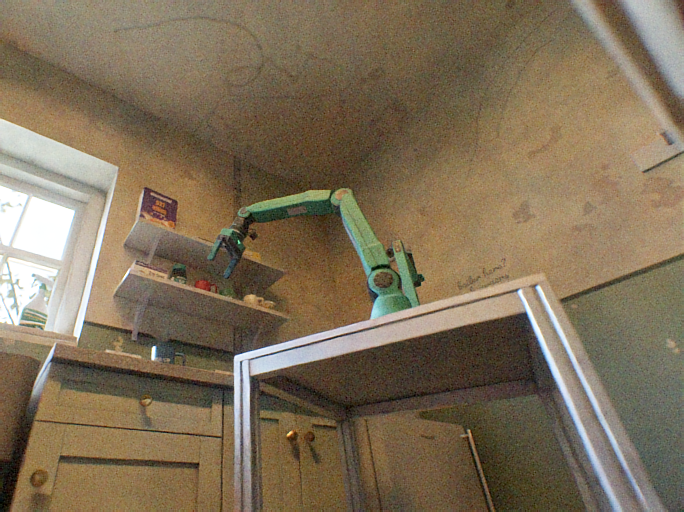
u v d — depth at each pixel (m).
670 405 1.173
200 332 1.862
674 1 0.131
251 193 2.593
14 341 1.403
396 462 1.320
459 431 1.603
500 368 0.920
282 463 1.185
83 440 0.918
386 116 2.439
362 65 2.159
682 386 1.162
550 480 1.368
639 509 0.432
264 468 1.153
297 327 2.247
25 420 1.142
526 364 0.898
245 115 2.415
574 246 1.501
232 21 1.956
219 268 2.030
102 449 0.932
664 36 0.161
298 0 1.881
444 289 1.928
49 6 1.884
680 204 1.276
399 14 1.942
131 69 2.155
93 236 2.031
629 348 1.286
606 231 1.427
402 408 1.125
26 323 1.505
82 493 0.875
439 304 0.649
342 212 1.167
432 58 2.133
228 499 1.043
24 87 1.954
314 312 2.390
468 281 1.832
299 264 2.527
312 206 1.260
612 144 1.485
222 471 1.074
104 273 1.725
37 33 1.988
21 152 1.963
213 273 2.071
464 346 0.793
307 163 2.754
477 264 1.816
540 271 1.579
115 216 1.899
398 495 1.256
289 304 2.299
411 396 1.127
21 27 1.962
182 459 1.025
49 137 1.898
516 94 1.882
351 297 2.476
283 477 1.165
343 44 2.061
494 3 1.908
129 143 2.180
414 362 0.872
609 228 1.421
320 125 2.487
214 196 2.372
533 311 0.566
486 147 1.943
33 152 1.964
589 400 0.495
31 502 0.812
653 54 0.205
